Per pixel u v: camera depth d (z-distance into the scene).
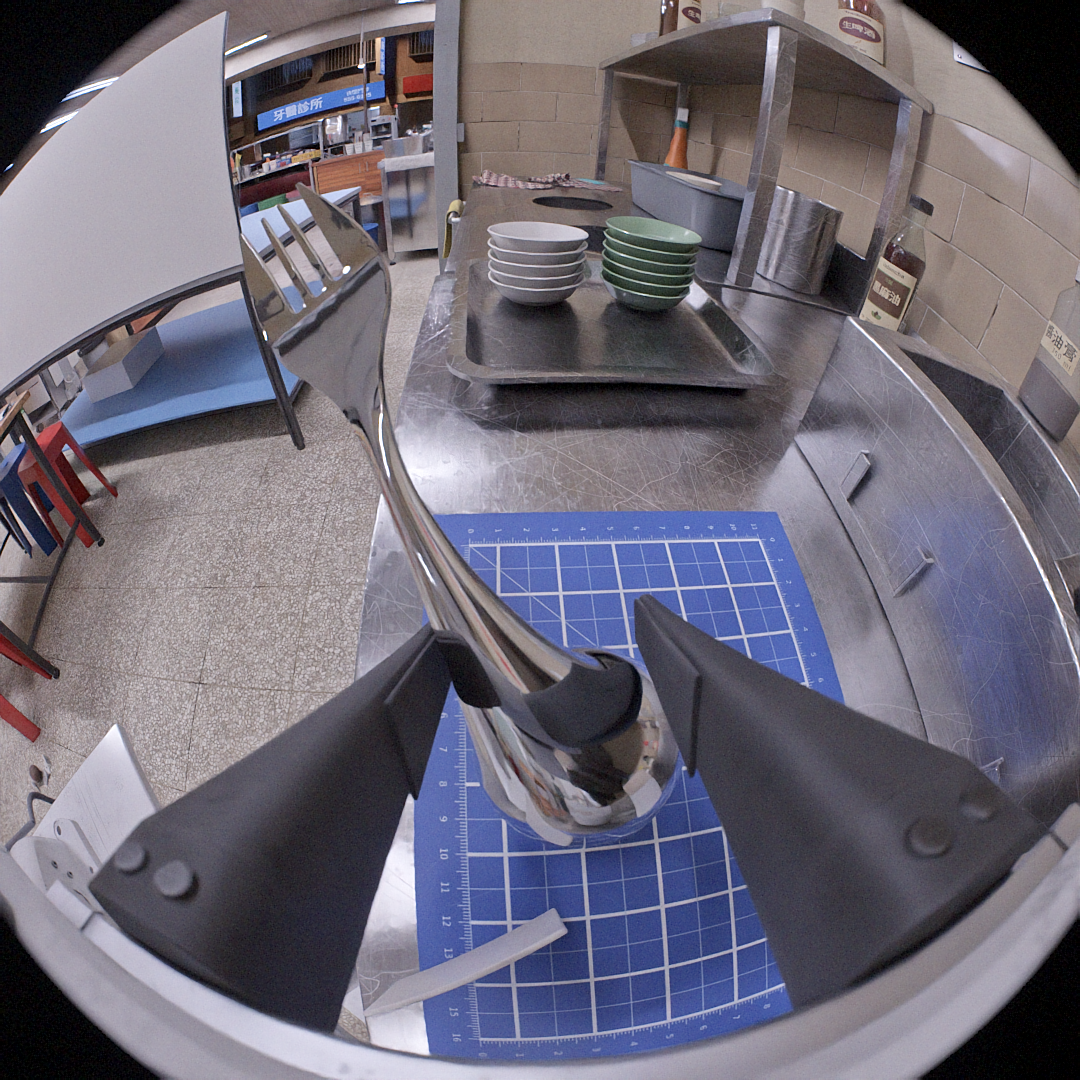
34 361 0.787
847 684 0.166
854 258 0.461
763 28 0.179
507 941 0.096
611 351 0.314
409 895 0.117
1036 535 0.098
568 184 0.856
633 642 0.177
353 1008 0.509
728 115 0.637
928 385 0.152
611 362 0.304
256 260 0.080
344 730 0.050
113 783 0.184
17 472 0.880
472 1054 0.076
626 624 0.182
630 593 0.190
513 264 0.311
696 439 0.258
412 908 0.114
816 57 0.202
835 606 0.191
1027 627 0.094
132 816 0.174
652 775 0.083
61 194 0.364
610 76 0.699
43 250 0.479
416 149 2.040
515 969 0.101
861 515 0.204
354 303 0.085
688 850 0.128
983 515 0.120
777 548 0.208
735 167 0.704
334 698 0.059
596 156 0.928
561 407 0.269
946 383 0.196
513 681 0.078
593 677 0.088
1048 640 0.082
